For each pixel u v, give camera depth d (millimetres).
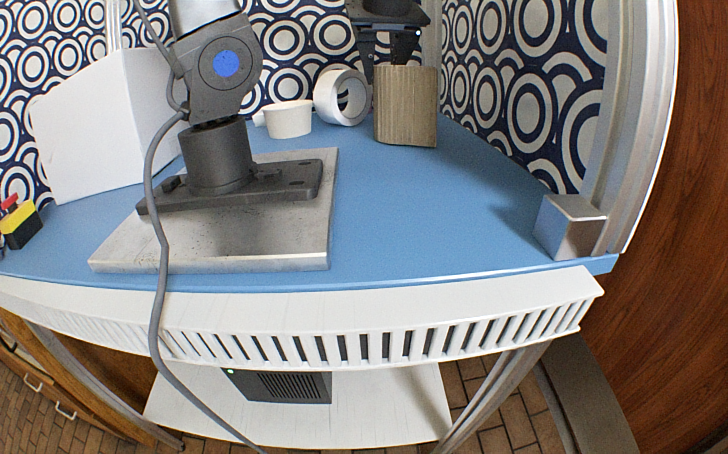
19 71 164
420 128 361
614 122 133
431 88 327
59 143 256
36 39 175
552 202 168
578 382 649
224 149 205
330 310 149
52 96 210
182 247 172
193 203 215
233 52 167
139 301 149
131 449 556
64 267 169
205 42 151
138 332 141
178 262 161
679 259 339
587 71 174
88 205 290
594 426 521
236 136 210
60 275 159
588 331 644
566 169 235
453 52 485
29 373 322
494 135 384
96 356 498
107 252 167
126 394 575
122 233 190
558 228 162
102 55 422
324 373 577
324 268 170
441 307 148
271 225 192
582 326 675
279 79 601
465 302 150
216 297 156
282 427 573
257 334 137
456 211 229
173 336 142
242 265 165
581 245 161
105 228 228
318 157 310
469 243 191
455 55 479
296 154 324
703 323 247
